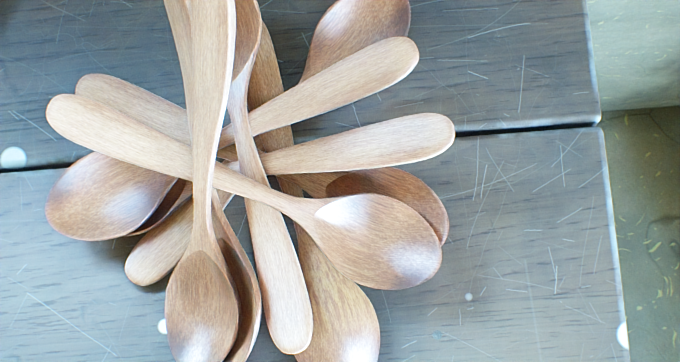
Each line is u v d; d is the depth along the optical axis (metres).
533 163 0.644
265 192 0.600
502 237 0.636
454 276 0.632
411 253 0.613
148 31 0.664
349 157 0.609
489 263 0.633
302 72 0.657
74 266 0.639
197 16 0.567
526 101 0.651
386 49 0.617
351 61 0.620
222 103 0.576
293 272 0.601
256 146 0.636
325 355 0.610
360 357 0.613
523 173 0.643
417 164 0.645
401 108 0.652
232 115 0.615
